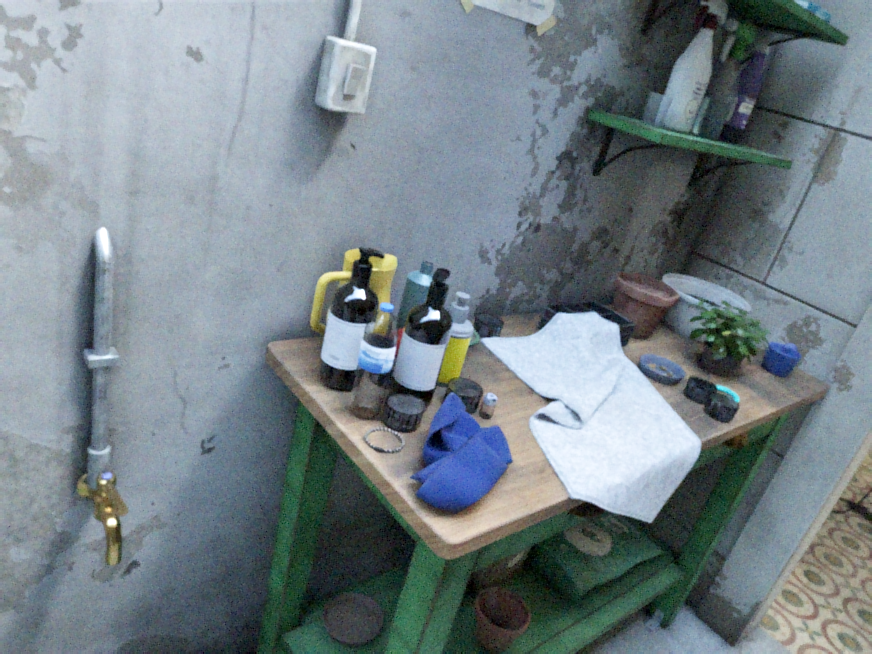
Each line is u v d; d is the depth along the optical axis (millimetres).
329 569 1519
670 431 1148
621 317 1488
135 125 810
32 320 841
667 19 1350
